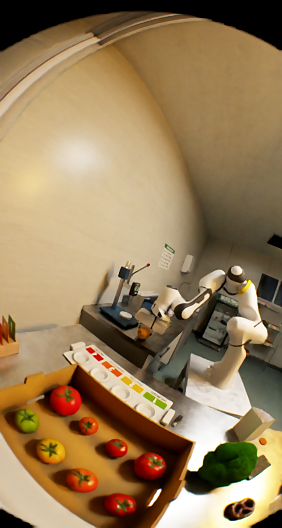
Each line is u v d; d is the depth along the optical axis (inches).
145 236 56.99
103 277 45.82
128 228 47.24
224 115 27.13
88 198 31.39
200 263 162.11
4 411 7.65
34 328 30.42
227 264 148.19
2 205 17.28
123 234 46.36
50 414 10.57
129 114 27.37
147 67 16.41
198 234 122.43
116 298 44.43
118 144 30.43
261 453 8.15
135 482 6.00
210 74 13.92
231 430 13.56
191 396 21.93
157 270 76.98
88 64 10.48
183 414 16.47
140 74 19.53
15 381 12.04
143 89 24.55
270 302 124.49
